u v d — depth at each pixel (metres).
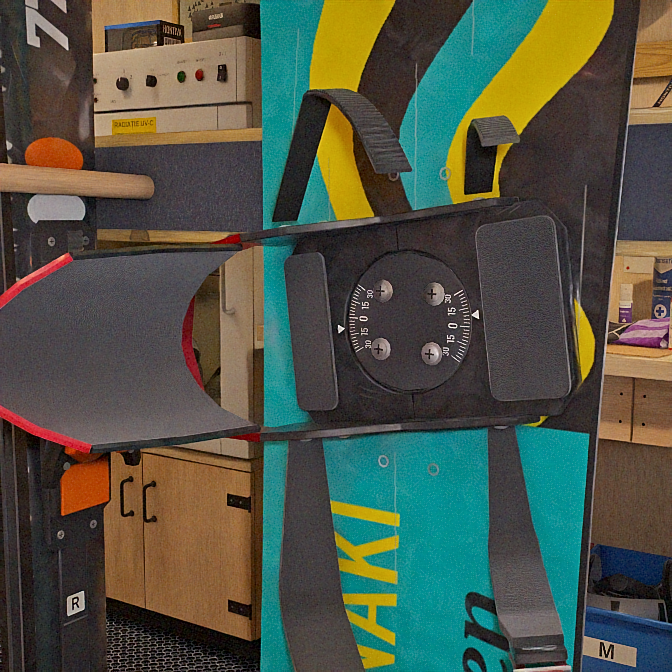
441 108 0.670
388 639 0.717
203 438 0.650
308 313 0.720
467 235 0.652
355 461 0.724
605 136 0.609
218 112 2.431
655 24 2.353
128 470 2.742
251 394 2.482
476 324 0.652
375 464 0.715
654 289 2.264
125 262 0.624
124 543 2.782
